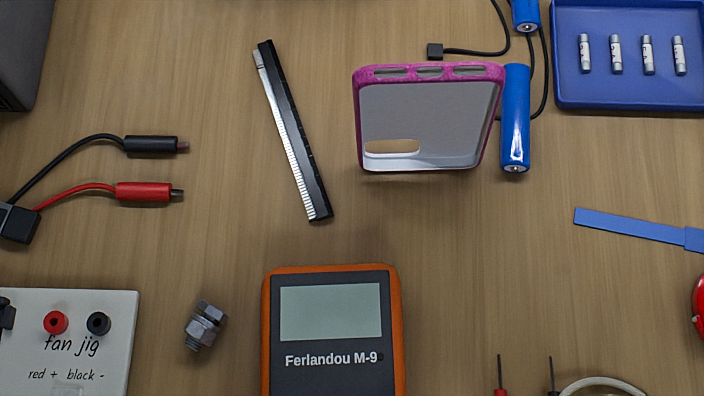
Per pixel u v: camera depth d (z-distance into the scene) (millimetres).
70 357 543
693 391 542
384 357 520
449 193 595
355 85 475
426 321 560
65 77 634
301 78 631
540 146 608
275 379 515
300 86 629
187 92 628
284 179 600
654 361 549
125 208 593
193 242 583
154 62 638
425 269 574
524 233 583
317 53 639
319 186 589
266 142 611
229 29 648
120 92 629
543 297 566
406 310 563
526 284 569
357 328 526
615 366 548
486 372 547
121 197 589
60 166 606
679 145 607
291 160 606
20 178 603
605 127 613
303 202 593
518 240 581
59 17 654
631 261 574
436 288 569
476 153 597
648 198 592
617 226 583
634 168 600
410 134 564
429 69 476
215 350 555
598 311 562
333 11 653
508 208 590
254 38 645
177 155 608
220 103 624
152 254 580
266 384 518
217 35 646
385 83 469
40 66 626
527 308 563
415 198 594
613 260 575
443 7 653
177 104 624
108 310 554
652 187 595
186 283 572
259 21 651
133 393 545
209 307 548
